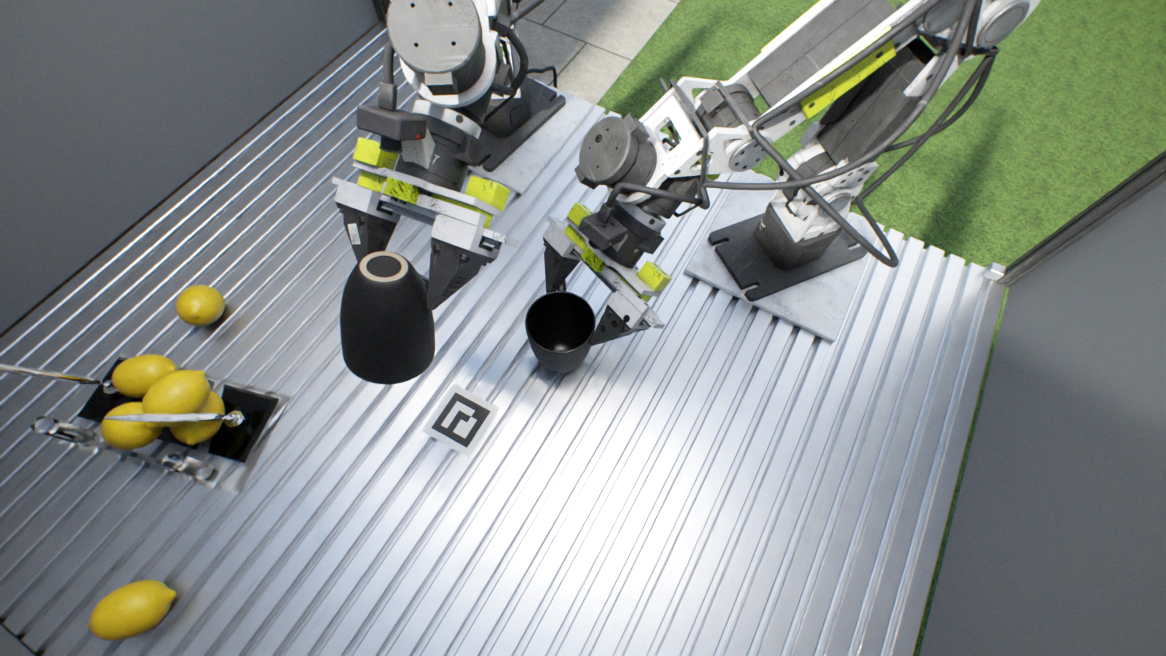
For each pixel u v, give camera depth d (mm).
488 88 419
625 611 585
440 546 612
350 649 575
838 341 740
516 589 594
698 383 707
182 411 574
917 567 611
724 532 624
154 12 704
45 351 711
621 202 564
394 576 597
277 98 919
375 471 648
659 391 714
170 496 631
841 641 576
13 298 714
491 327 740
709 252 792
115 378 632
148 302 756
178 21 734
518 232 812
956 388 724
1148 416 450
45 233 712
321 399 694
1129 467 443
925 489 650
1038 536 498
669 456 663
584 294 767
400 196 429
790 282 759
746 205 833
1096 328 564
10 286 705
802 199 641
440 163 431
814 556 614
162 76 748
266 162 866
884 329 749
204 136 839
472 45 348
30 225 693
